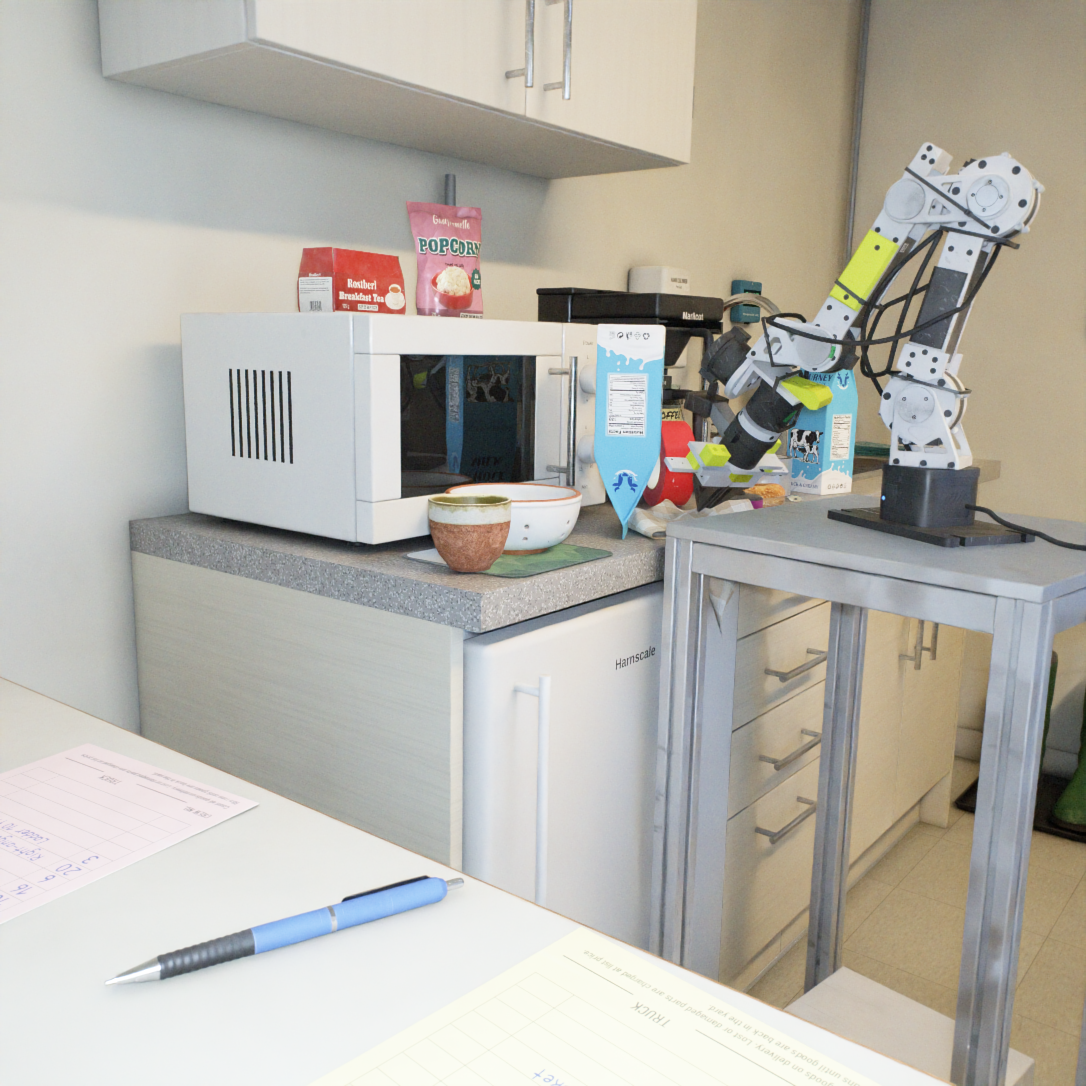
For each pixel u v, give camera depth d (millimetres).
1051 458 2812
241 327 1271
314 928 408
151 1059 342
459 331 1245
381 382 1158
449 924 423
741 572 1184
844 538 1169
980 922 1025
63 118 1262
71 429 1318
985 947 1031
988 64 2778
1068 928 2159
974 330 2887
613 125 1619
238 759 1313
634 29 1629
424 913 431
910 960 2031
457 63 1343
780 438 1867
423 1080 333
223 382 1308
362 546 1246
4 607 1282
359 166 1623
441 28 1313
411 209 1477
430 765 1098
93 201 1303
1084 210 2687
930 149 1150
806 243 2878
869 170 3002
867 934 2118
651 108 1693
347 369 1166
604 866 1292
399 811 1138
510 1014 366
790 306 2853
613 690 1255
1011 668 980
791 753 1685
